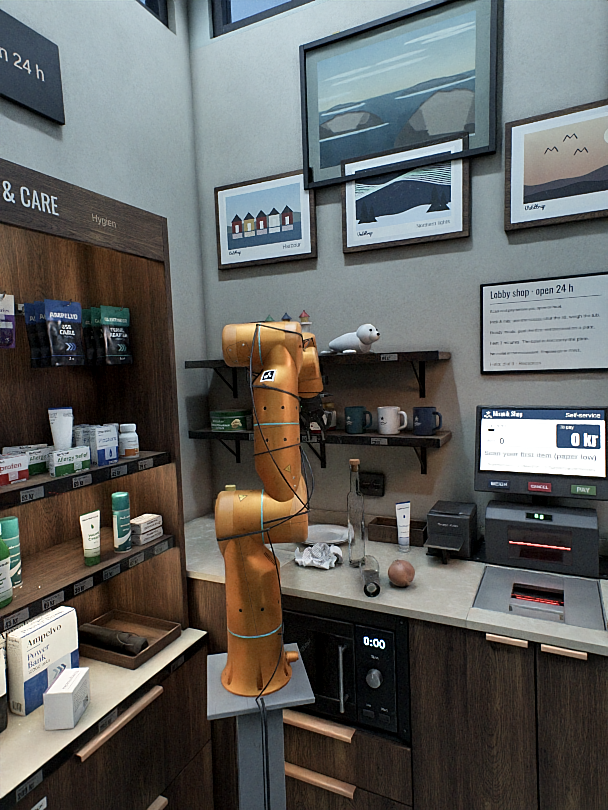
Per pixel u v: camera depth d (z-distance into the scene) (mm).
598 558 1494
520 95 1676
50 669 1335
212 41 2140
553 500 1731
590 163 1592
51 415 1341
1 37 1446
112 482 1721
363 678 1442
